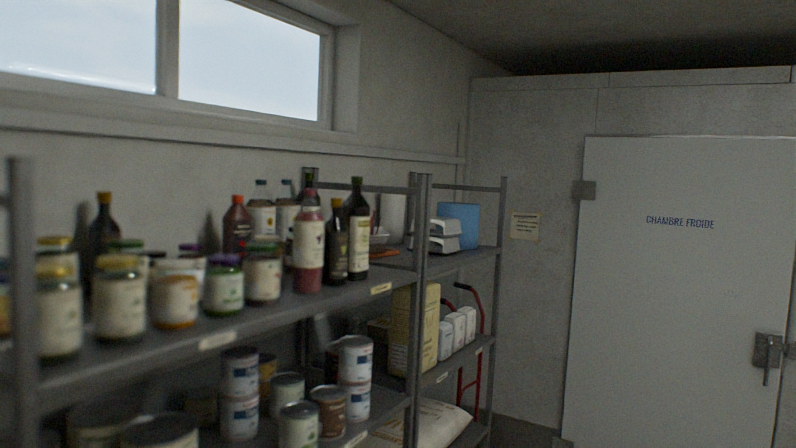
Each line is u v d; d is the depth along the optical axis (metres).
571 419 2.975
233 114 1.826
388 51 2.412
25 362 0.733
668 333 2.706
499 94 3.146
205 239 1.614
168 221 1.496
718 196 2.563
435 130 2.894
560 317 3.045
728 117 2.585
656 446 2.764
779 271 2.459
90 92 1.398
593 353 2.896
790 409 2.526
